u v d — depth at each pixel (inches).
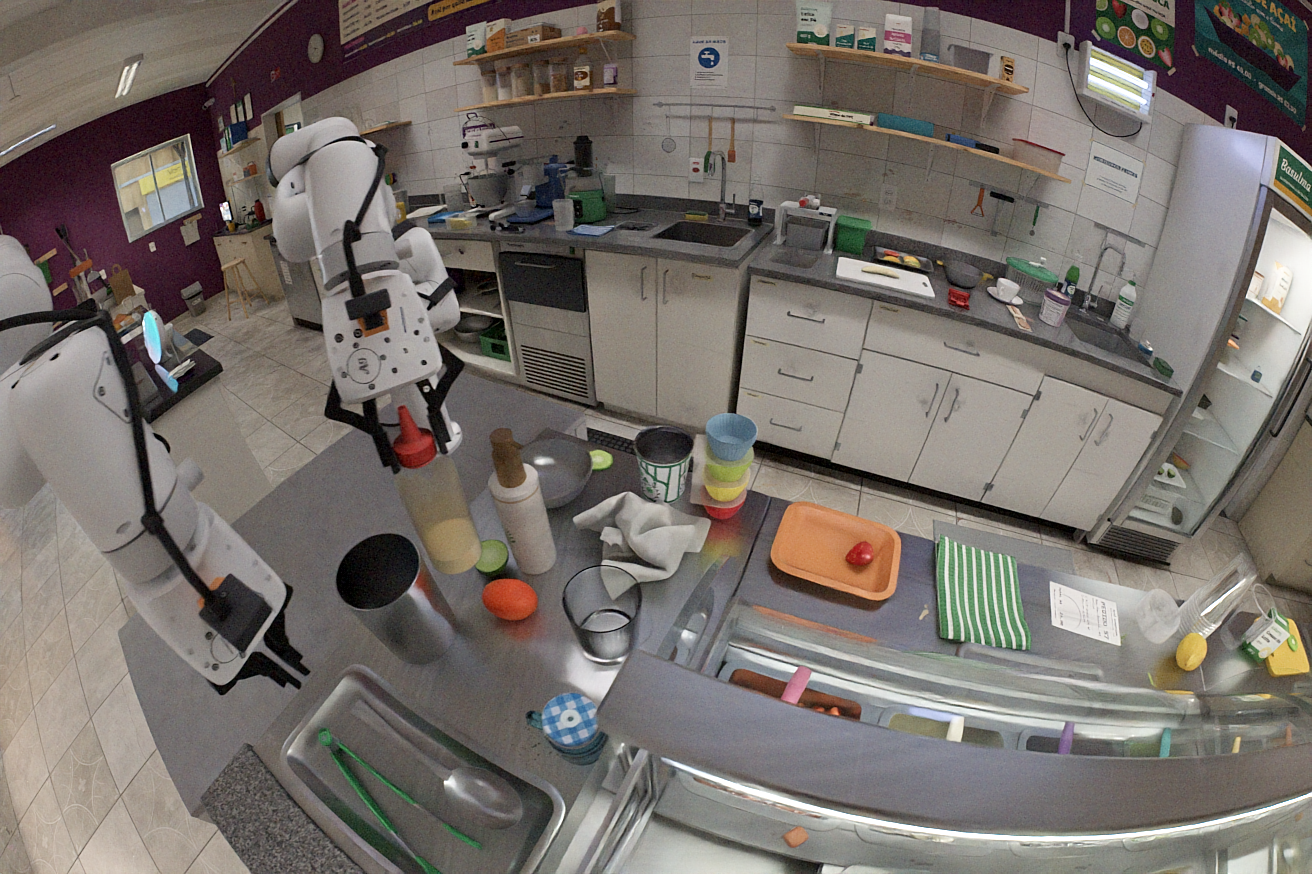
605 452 29.23
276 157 17.64
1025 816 4.10
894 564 21.06
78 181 79.74
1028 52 42.95
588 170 74.89
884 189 67.92
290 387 102.10
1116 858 6.63
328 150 12.06
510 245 78.75
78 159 75.10
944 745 5.57
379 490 29.79
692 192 83.21
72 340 4.10
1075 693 14.01
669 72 70.90
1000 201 57.86
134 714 29.80
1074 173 49.83
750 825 12.55
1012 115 50.51
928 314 54.64
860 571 21.69
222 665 7.69
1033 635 17.19
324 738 12.72
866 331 60.74
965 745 5.49
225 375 109.33
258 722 15.09
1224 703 8.10
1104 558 56.33
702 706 6.67
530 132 88.39
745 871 13.26
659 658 7.47
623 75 74.18
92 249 99.56
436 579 21.32
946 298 55.69
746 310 74.06
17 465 3.37
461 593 20.78
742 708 6.61
